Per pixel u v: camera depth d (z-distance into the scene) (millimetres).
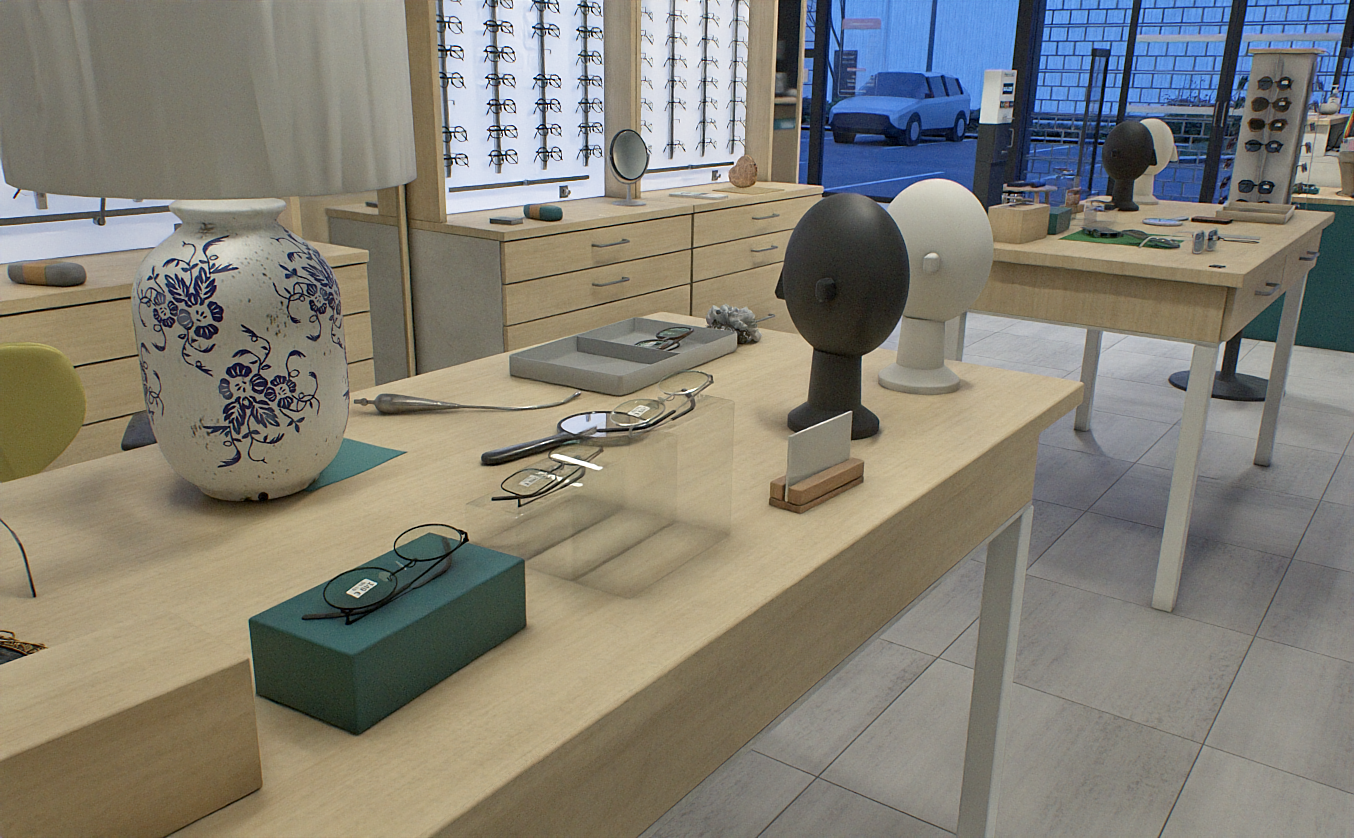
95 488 1162
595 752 779
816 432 1160
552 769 741
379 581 830
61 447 1760
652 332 1863
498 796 699
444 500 1149
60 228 2715
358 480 1198
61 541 1035
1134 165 3718
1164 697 2542
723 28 4763
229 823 660
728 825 2076
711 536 1074
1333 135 7324
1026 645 2755
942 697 2517
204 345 1038
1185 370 5321
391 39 1016
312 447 1117
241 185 928
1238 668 2678
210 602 925
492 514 1115
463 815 676
